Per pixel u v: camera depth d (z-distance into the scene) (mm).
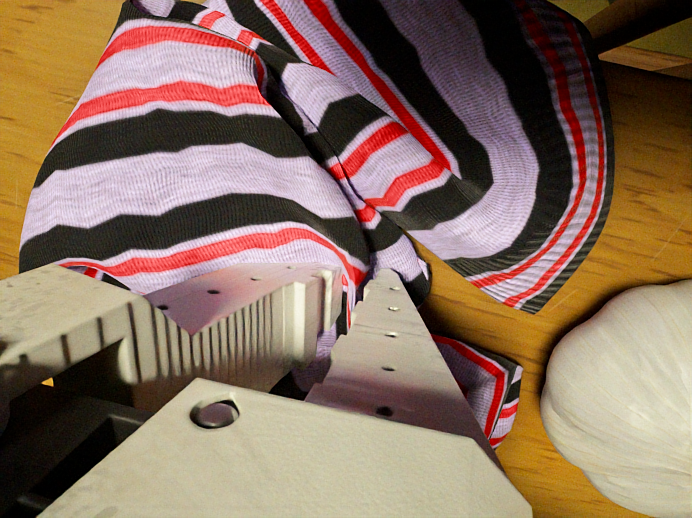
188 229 97
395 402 58
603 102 96
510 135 92
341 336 73
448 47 85
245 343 81
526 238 91
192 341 68
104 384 62
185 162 93
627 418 86
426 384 62
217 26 97
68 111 118
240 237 99
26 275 61
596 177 95
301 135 96
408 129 103
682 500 85
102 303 55
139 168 93
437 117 98
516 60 85
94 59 112
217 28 98
